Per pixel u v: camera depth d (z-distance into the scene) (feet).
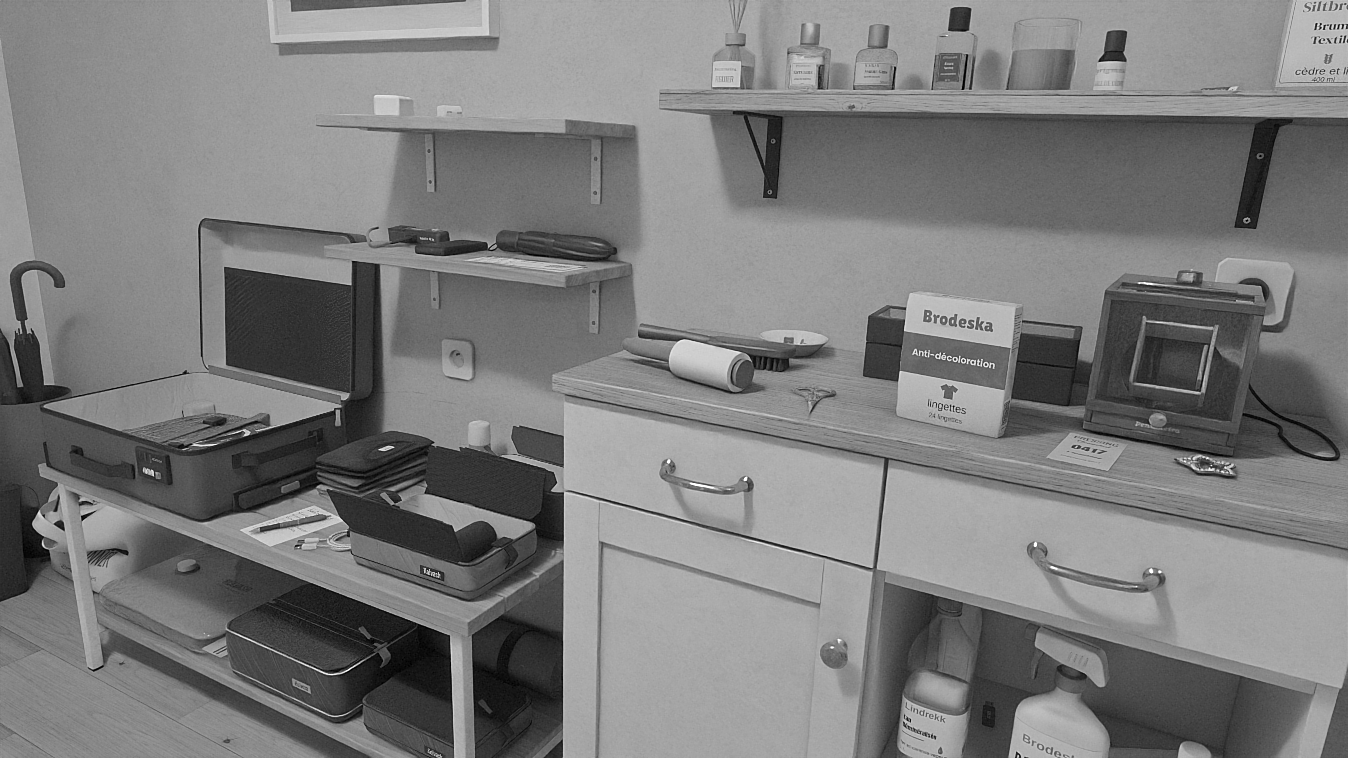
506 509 4.934
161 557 7.415
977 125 4.044
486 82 5.333
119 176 7.367
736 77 4.178
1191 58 3.595
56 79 7.505
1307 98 3.003
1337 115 2.974
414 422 6.281
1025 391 3.677
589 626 4.072
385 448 5.786
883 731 3.862
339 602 5.955
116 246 7.609
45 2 7.342
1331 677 2.651
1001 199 4.063
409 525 4.346
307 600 5.965
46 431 5.769
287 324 6.430
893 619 3.652
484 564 4.418
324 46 5.916
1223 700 3.989
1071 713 3.354
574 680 4.194
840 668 3.372
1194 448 3.081
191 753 5.625
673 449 3.631
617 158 5.004
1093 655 3.283
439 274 5.857
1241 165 3.591
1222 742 4.030
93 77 7.244
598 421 3.788
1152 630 2.871
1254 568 2.688
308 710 5.431
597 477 3.858
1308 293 3.575
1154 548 2.814
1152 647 2.941
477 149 5.476
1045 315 4.079
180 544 7.554
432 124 4.727
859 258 4.448
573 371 3.877
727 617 3.714
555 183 5.248
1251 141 3.558
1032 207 4.006
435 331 5.988
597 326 5.301
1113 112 3.291
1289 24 3.168
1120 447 3.109
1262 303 2.931
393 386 6.306
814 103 3.830
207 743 5.723
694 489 3.445
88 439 5.529
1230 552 2.710
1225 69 3.548
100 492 5.694
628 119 4.916
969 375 3.175
